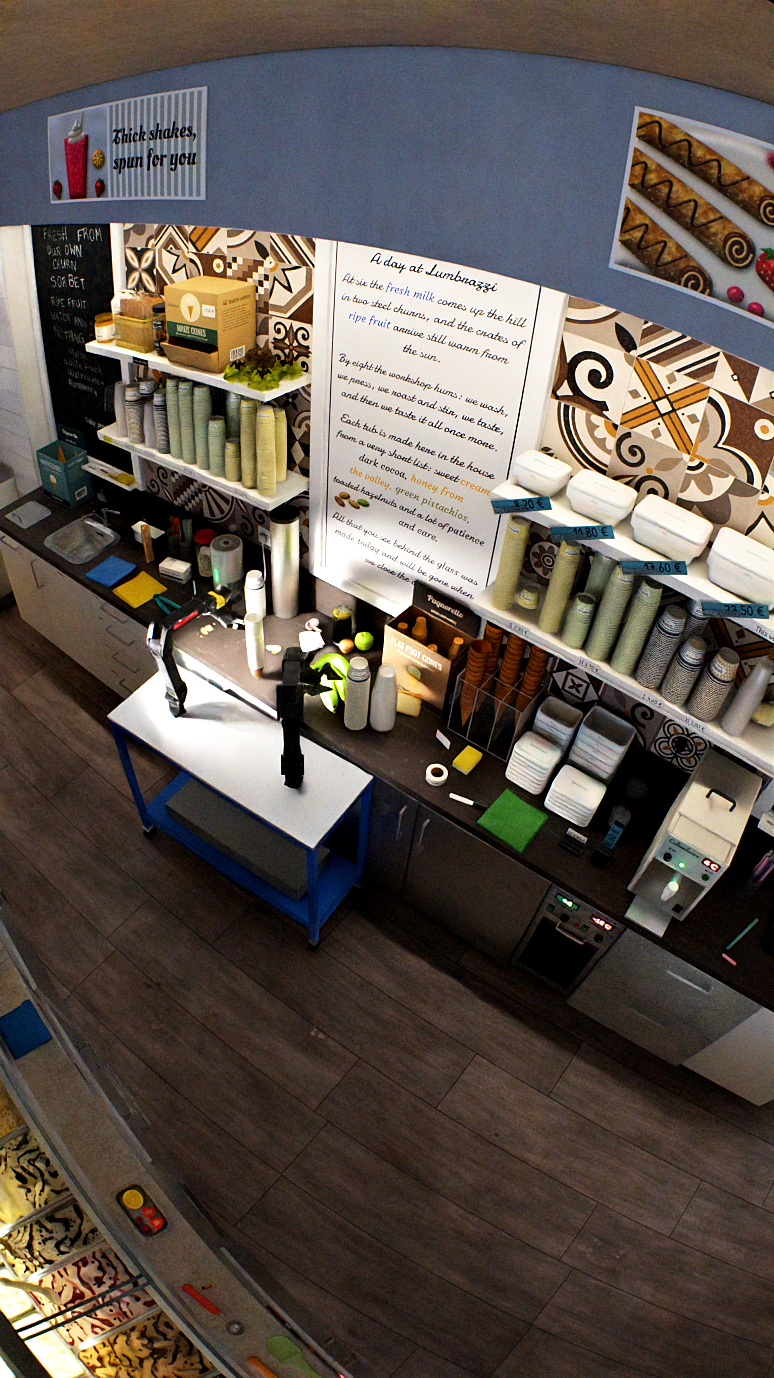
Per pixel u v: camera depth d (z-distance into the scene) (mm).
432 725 2762
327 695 2757
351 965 3032
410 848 2830
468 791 2565
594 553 2169
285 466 2671
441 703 2735
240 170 1493
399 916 3209
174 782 3352
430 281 1887
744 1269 2021
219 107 1372
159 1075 2610
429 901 2985
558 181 1119
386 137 1239
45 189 1901
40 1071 1748
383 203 1369
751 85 656
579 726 2621
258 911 3176
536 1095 2654
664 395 1708
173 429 2701
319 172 1390
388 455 2418
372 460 2474
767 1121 2510
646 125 926
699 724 1998
